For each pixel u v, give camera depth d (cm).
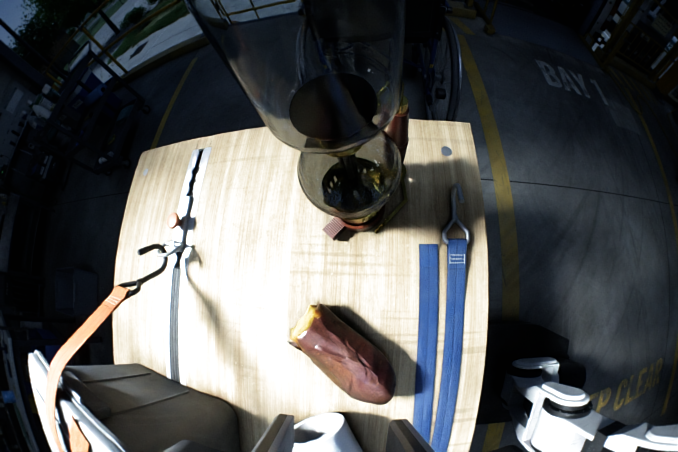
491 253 104.6
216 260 34.4
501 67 130.1
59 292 112.5
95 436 8.0
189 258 35.1
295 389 28.7
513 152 114.7
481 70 130.6
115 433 11.0
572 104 117.4
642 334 73.6
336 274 31.8
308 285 31.9
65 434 7.2
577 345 85.2
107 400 15.5
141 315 33.9
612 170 102.7
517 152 114.4
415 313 29.4
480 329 27.7
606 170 103.5
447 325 28.3
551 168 109.6
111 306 20.4
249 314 31.9
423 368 27.3
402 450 6.8
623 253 90.3
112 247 135.4
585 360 81.7
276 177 36.3
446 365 27.0
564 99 119.0
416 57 115.9
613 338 80.0
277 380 29.2
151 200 39.3
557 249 99.6
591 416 25.9
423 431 25.0
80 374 16.9
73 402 9.9
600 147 107.5
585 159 107.5
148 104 169.6
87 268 136.5
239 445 26.2
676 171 88.2
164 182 39.8
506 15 146.3
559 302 93.2
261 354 30.3
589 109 114.9
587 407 28.7
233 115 143.8
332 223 31.3
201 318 32.5
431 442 24.5
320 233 33.3
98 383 17.8
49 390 8.5
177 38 320.2
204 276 34.0
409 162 34.2
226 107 147.1
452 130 34.7
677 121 94.8
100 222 144.3
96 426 9.2
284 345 30.3
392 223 32.5
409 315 29.4
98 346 118.2
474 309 28.5
